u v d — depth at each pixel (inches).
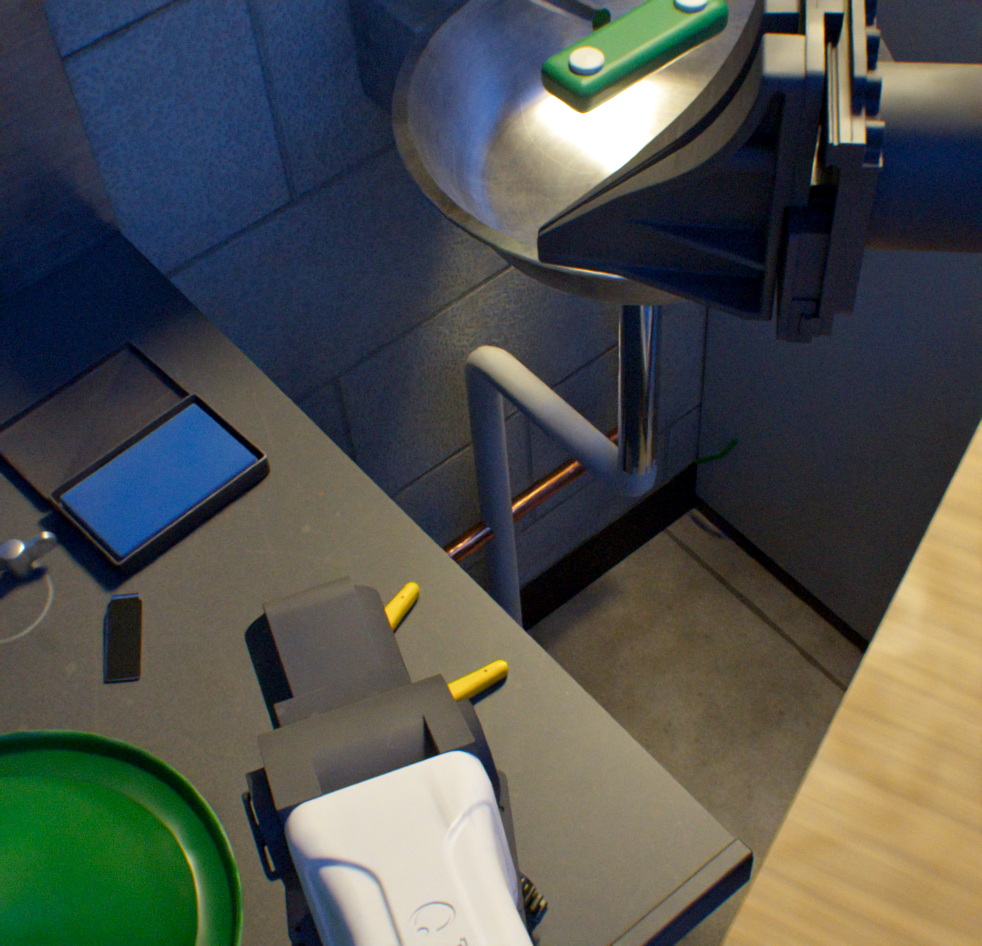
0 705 34.67
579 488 70.80
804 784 31.84
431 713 20.99
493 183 41.92
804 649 74.82
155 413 39.13
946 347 56.64
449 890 17.96
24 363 40.47
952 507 35.57
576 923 31.15
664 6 38.51
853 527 68.70
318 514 37.24
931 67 18.96
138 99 41.31
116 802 32.03
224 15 41.43
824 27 18.42
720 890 31.69
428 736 20.83
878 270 57.22
